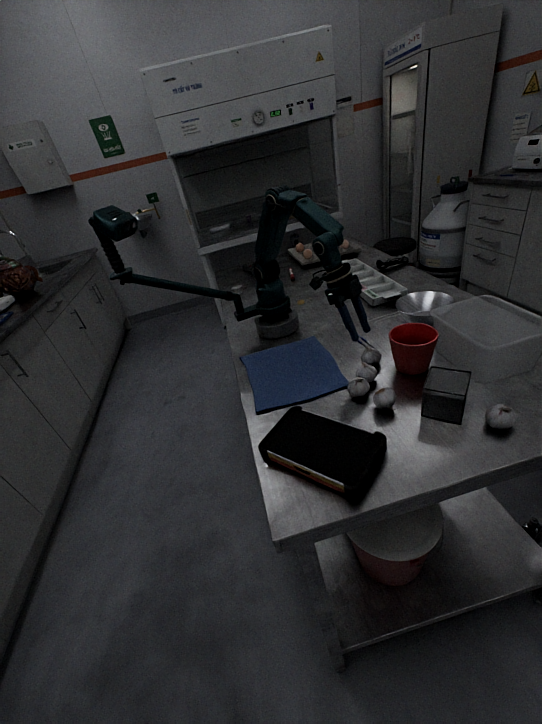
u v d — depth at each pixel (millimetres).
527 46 2418
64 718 1105
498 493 1414
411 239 2609
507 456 580
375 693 1003
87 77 2690
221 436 2047
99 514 1749
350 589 1060
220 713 1036
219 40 2732
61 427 1951
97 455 2134
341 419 735
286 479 636
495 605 1115
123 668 1181
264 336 1101
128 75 2731
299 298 1316
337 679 1044
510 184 2080
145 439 2167
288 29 2783
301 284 1432
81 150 2920
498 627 1069
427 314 1014
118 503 1783
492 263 2436
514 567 1021
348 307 1167
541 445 584
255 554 1413
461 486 571
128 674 1164
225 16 2668
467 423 655
